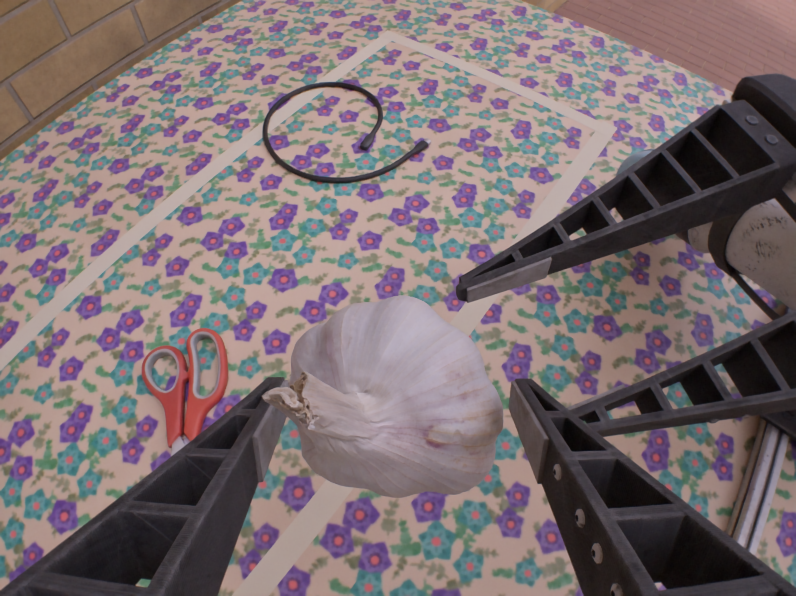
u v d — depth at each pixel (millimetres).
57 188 493
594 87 593
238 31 652
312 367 115
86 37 601
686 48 2199
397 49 625
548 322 415
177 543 55
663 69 626
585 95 583
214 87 581
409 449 103
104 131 541
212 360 392
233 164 509
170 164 509
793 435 335
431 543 324
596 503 63
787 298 282
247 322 411
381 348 107
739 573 50
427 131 538
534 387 103
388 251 451
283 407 79
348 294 427
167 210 475
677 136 141
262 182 495
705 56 2172
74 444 352
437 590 308
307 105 561
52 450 348
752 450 353
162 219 469
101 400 372
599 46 648
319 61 609
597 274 441
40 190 492
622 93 589
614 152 529
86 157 518
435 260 446
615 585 52
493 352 400
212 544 62
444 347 108
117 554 60
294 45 630
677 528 60
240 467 76
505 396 380
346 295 426
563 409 92
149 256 446
